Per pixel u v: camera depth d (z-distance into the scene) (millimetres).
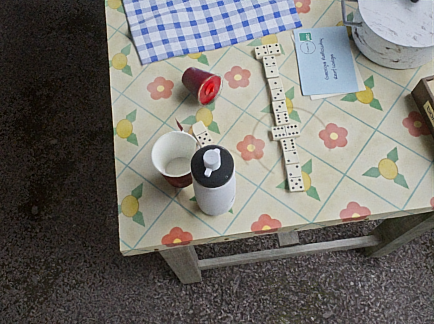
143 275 1583
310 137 907
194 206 862
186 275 1401
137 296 1557
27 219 1680
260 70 972
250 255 1396
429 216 1085
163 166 871
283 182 872
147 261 1601
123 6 1054
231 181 711
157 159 830
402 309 1507
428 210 866
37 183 1732
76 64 1934
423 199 848
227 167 689
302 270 1566
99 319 1534
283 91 937
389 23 886
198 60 988
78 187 1719
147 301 1549
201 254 1602
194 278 1480
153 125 931
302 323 1502
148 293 1559
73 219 1672
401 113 918
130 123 935
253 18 1019
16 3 2073
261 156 895
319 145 899
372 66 963
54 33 2001
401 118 914
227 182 698
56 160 1766
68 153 1775
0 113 1857
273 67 960
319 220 841
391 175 868
